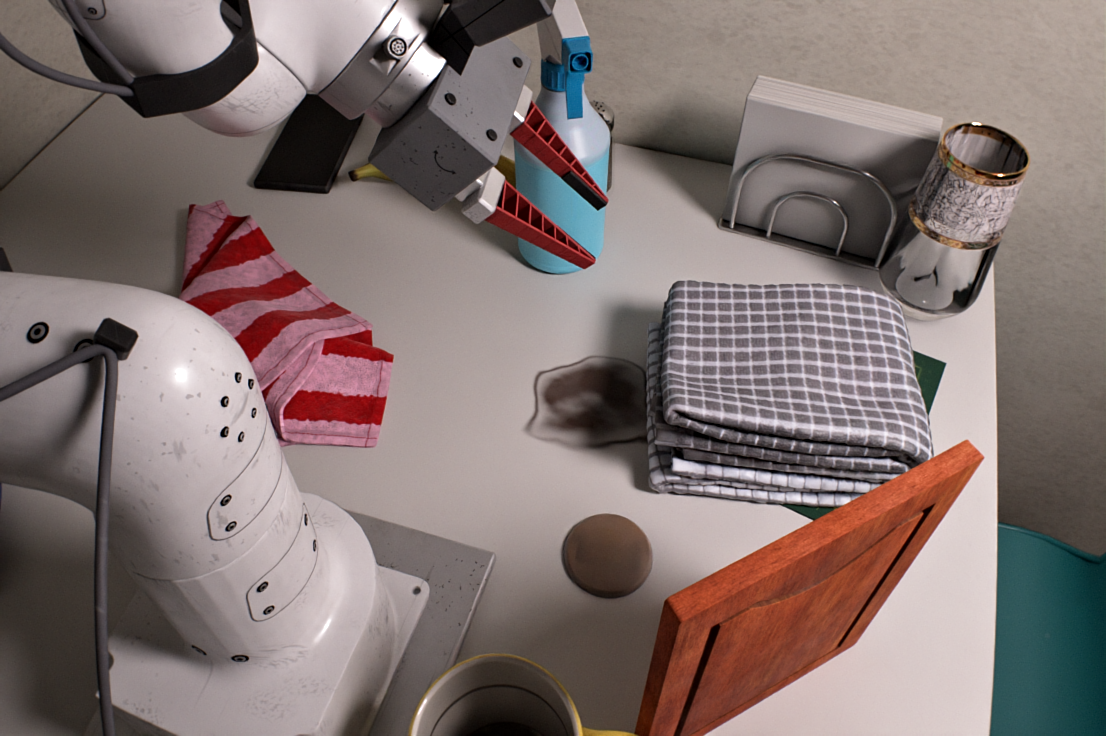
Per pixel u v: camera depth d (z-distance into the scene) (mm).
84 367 266
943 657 495
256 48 346
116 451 271
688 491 559
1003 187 561
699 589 308
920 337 662
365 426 599
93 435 267
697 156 818
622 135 828
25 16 771
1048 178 717
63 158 814
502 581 526
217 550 325
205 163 804
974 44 656
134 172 796
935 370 637
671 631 312
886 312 584
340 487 569
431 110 390
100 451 254
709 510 560
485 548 540
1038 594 797
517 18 370
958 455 347
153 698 394
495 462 583
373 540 534
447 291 693
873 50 688
